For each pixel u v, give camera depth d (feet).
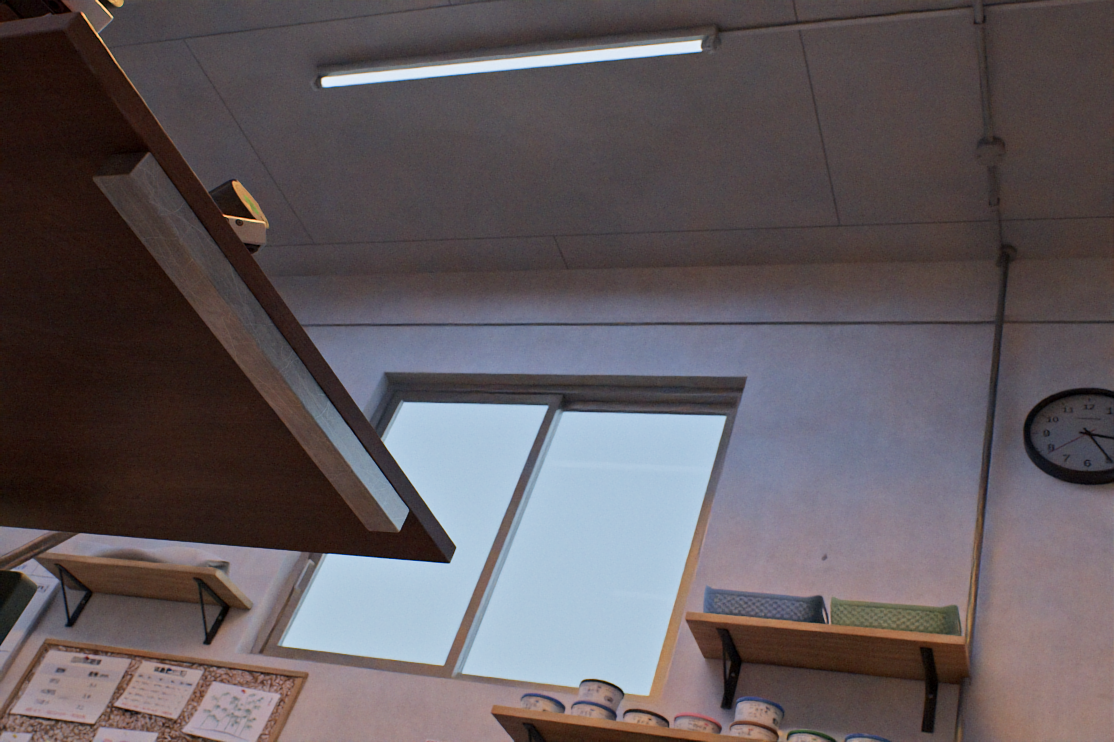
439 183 12.812
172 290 2.731
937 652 8.441
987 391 10.567
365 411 12.729
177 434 3.278
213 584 10.892
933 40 9.936
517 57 11.057
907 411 10.658
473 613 10.691
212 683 10.609
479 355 12.783
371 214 13.493
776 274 12.384
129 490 3.645
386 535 3.436
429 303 13.650
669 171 11.838
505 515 11.394
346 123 12.455
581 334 12.568
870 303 11.719
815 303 11.929
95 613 11.685
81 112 2.326
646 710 8.773
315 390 2.873
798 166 11.369
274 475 3.321
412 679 10.117
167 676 10.813
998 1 9.510
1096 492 9.556
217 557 11.147
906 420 10.591
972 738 8.451
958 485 9.965
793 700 9.030
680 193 12.033
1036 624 8.916
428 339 13.206
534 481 11.764
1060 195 10.851
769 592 9.749
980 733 8.460
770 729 8.441
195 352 2.918
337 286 14.378
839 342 11.470
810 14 10.040
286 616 11.267
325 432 2.913
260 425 3.120
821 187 11.501
